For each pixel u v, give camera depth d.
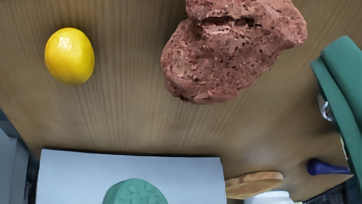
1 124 1.798
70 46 0.119
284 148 0.301
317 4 0.126
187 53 0.116
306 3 0.126
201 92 0.130
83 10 0.125
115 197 0.079
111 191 0.083
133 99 0.197
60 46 0.118
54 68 0.122
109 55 0.156
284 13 0.095
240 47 0.107
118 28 0.139
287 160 0.341
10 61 0.150
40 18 0.125
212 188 0.273
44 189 0.237
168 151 0.283
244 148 0.289
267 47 0.105
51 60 0.120
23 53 0.146
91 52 0.133
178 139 0.259
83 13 0.127
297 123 0.247
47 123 0.222
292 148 0.304
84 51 0.126
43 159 0.254
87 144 0.262
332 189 2.437
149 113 0.215
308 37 0.148
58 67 0.122
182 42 0.119
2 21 0.121
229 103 0.208
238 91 0.130
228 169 0.349
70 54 0.120
